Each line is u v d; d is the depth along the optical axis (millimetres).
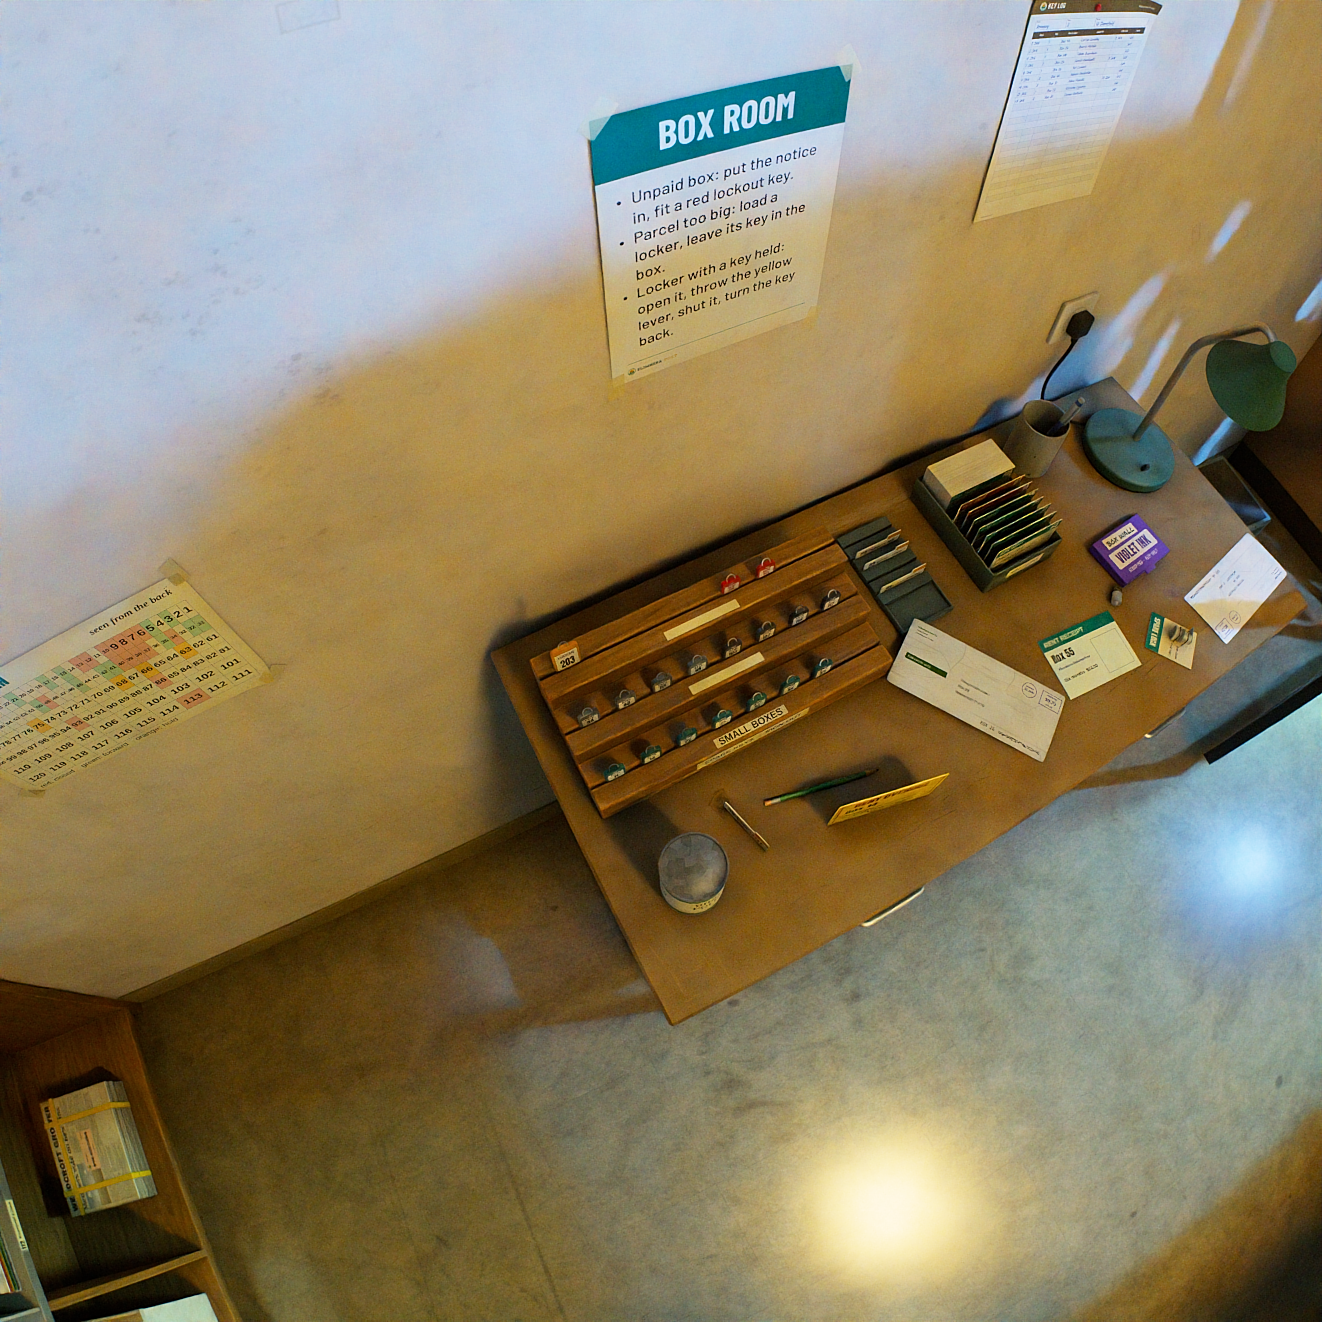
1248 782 1848
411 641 1026
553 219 615
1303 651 2013
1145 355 1363
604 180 602
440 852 1755
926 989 1682
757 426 996
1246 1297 1250
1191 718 1941
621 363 792
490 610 1056
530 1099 1606
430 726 1242
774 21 535
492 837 1817
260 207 487
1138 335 1278
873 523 1158
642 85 543
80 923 1214
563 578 1077
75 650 724
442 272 609
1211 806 1828
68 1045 1562
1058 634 1079
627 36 502
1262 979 1613
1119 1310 1292
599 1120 1583
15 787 839
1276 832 1780
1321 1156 1382
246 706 960
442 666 1113
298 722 1049
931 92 654
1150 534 1134
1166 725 1109
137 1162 1415
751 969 900
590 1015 1689
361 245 553
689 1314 1379
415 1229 1470
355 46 426
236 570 765
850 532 1152
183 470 634
